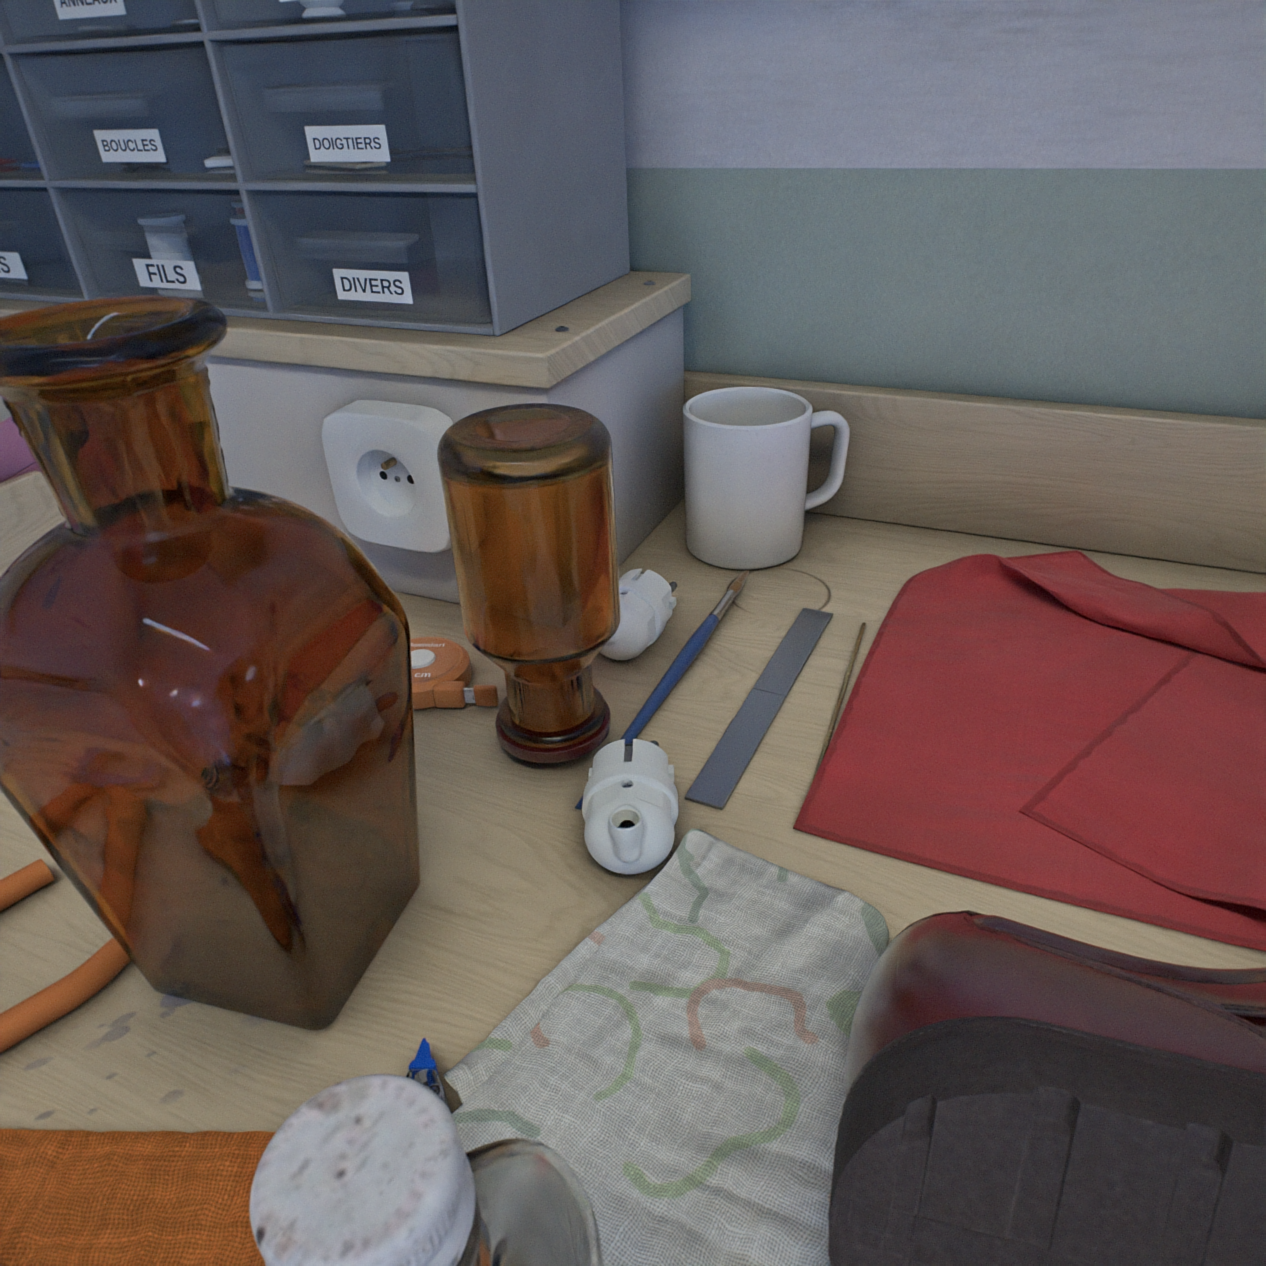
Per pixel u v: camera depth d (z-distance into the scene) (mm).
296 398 540
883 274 585
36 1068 312
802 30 538
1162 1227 186
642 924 347
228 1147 282
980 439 591
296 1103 298
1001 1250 198
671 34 566
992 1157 192
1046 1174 190
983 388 595
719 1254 247
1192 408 553
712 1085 290
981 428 588
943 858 376
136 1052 316
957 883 366
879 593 563
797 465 566
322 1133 130
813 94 551
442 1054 311
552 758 421
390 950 349
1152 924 346
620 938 341
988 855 376
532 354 458
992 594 554
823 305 609
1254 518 551
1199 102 483
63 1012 326
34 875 376
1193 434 542
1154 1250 187
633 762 375
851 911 338
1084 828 386
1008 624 525
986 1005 228
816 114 556
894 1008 241
